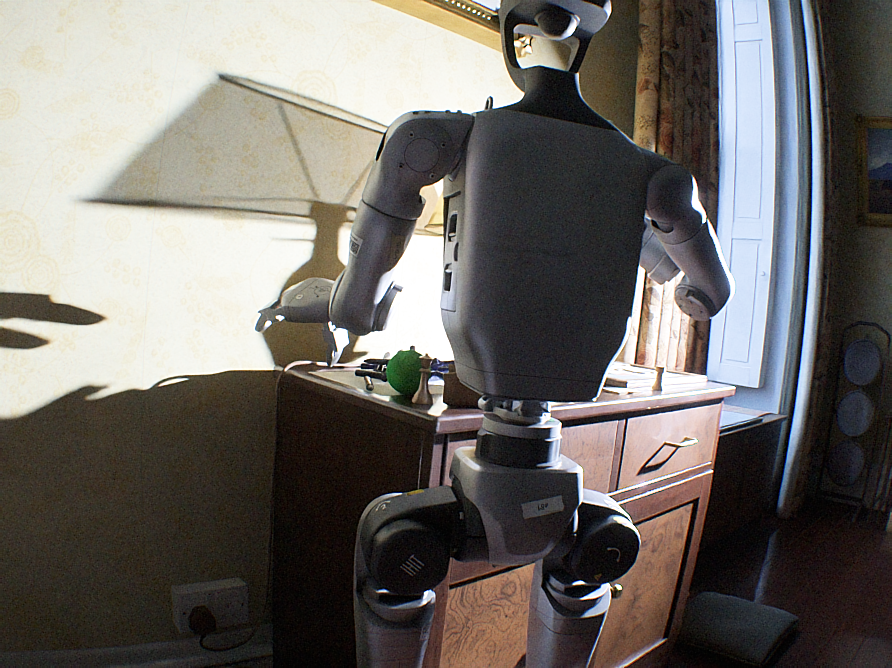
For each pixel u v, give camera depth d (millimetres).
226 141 1102
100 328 986
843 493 3086
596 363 685
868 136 3024
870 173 3031
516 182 643
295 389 1145
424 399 929
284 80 1161
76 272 950
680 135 1761
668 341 1802
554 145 651
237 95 1104
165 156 1031
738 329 3061
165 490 1082
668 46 1716
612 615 1269
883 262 3003
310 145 1214
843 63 3121
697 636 1620
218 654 1146
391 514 694
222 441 1152
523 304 657
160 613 1079
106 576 1006
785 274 2961
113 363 1006
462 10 1384
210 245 1105
